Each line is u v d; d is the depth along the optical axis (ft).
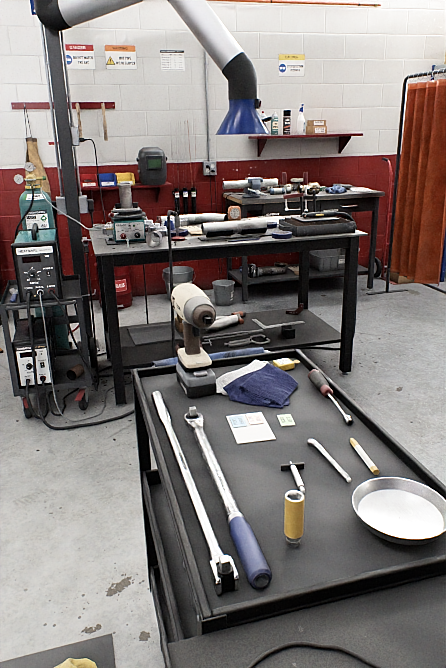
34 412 9.519
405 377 11.053
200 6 9.269
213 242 9.684
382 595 2.474
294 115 16.351
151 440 3.674
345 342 10.933
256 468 3.394
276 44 15.581
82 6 9.651
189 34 14.909
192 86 15.346
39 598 6.027
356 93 16.634
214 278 17.323
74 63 14.405
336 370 11.435
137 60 14.776
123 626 5.663
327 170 17.169
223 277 17.391
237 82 9.488
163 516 4.638
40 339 9.507
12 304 9.064
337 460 3.458
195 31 9.433
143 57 14.791
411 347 12.529
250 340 11.005
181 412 4.084
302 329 11.681
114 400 10.373
